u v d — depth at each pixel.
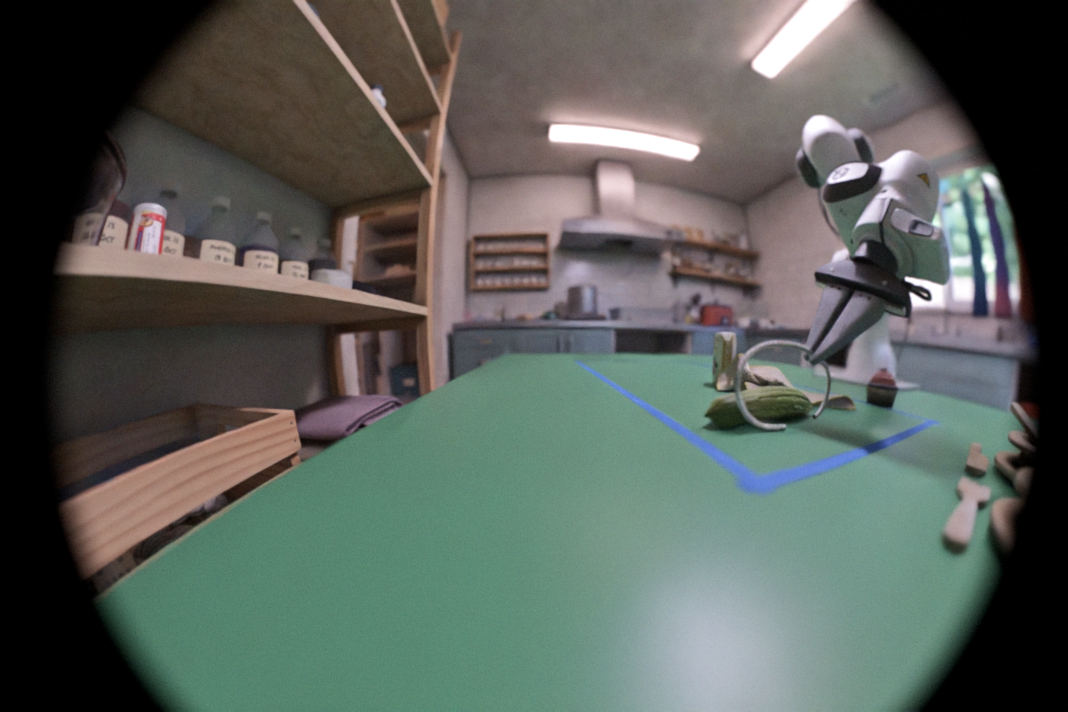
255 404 0.415
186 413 0.219
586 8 0.538
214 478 0.130
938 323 0.498
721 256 2.322
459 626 0.062
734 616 0.055
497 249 2.201
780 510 0.101
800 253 1.619
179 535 0.092
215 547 0.056
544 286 2.265
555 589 0.079
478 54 0.821
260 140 0.232
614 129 1.470
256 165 0.287
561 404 0.348
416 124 0.566
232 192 0.265
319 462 0.160
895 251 0.116
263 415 0.237
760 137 1.158
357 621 0.055
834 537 0.069
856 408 0.245
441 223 1.646
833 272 0.193
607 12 0.547
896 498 0.069
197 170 0.162
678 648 0.050
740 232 2.274
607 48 0.778
